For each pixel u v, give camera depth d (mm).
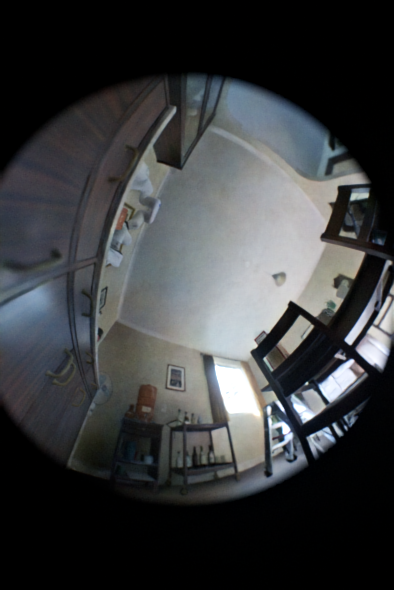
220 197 1665
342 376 694
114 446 650
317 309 1753
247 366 2716
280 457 550
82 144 87
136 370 1750
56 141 51
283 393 344
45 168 66
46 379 178
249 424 1345
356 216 1206
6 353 75
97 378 659
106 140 118
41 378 160
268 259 2061
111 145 137
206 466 648
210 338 2788
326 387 836
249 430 1231
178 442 939
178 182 1572
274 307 2496
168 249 2006
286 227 1797
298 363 456
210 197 1671
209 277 2204
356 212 1129
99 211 238
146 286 2259
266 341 559
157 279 2209
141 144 203
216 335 2755
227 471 590
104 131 98
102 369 1469
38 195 80
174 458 726
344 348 197
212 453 766
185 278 2208
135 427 768
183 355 2508
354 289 283
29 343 132
